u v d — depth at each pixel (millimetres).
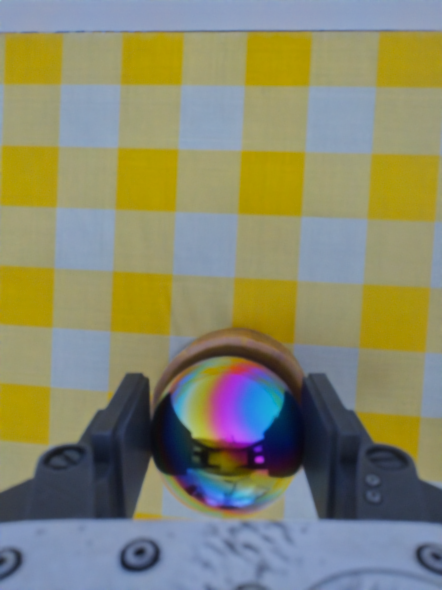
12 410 185
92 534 62
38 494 81
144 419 129
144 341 178
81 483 85
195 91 172
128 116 175
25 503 87
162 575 54
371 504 79
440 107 163
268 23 163
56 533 63
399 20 156
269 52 168
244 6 153
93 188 178
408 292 167
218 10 156
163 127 174
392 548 59
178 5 155
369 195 167
